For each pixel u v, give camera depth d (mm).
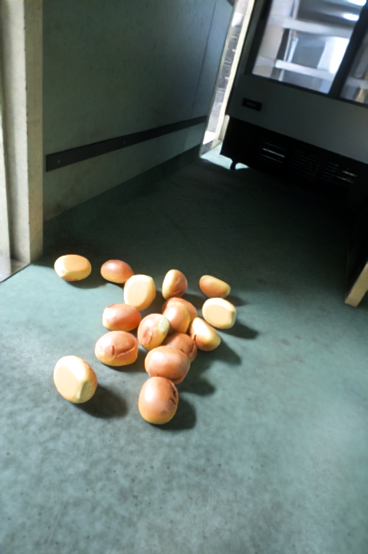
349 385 842
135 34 1078
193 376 752
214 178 2114
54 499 499
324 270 1363
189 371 762
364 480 637
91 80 943
